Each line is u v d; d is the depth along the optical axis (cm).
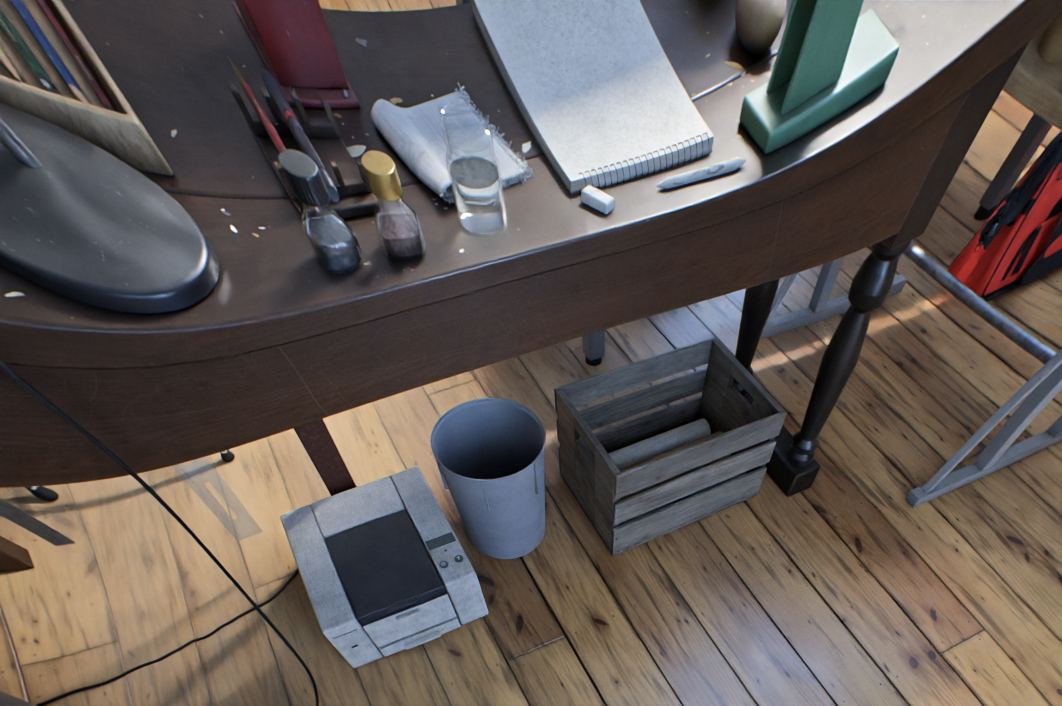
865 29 78.2
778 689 123.4
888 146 80.1
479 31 80.3
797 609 132.2
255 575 131.5
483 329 73.0
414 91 75.6
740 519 143.0
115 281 56.2
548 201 69.9
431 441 114.2
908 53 79.7
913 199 90.7
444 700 119.8
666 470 119.9
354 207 65.9
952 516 145.7
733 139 75.8
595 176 70.5
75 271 55.9
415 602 111.3
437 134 72.3
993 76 85.6
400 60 77.0
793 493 145.7
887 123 77.9
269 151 67.4
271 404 67.9
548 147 72.2
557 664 124.3
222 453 143.2
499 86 77.6
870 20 78.6
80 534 134.4
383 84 75.3
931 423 160.2
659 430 150.1
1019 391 124.7
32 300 56.3
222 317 58.4
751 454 130.1
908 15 81.6
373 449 148.9
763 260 84.4
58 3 66.0
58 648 122.0
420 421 153.6
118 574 130.3
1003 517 146.4
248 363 63.3
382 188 59.3
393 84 75.5
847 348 111.7
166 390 62.3
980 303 158.2
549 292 73.0
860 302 103.8
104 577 129.8
